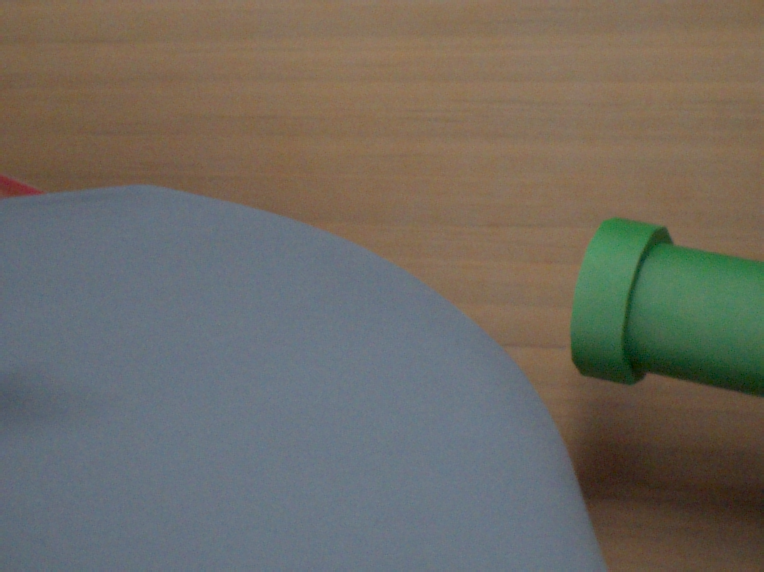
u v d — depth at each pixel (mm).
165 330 65
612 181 367
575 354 311
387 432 54
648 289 306
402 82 388
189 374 60
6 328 68
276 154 397
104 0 419
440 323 63
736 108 359
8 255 84
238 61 404
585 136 371
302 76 397
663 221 362
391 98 388
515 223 374
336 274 71
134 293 72
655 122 365
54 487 53
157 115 410
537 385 368
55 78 422
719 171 359
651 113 366
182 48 410
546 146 373
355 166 390
